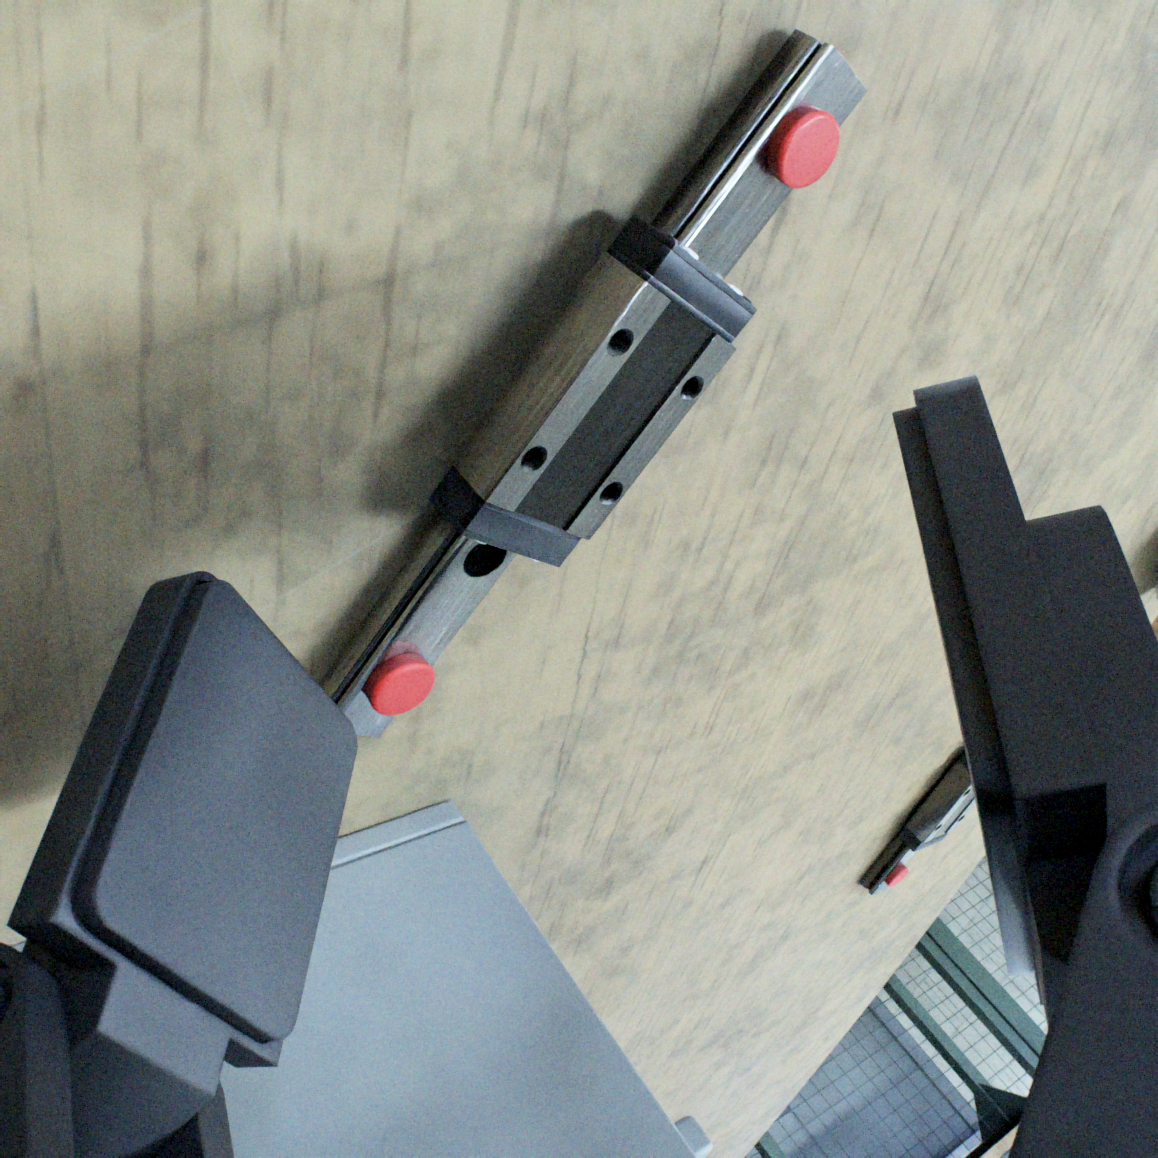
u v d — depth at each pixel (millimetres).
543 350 119
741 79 116
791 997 423
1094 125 158
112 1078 84
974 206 154
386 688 133
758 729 230
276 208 96
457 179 105
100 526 107
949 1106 3095
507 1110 139
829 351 157
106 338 95
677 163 119
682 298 118
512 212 111
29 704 116
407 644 134
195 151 88
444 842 170
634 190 118
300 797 112
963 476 76
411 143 99
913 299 161
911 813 344
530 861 210
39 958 89
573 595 161
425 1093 138
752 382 152
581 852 220
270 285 101
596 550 157
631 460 130
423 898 161
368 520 128
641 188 118
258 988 98
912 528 210
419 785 171
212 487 112
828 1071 3121
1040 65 142
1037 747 60
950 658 67
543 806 198
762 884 303
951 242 157
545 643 165
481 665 159
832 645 224
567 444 122
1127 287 198
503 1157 133
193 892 93
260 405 109
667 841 242
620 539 158
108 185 86
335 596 133
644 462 131
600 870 232
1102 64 149
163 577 116
